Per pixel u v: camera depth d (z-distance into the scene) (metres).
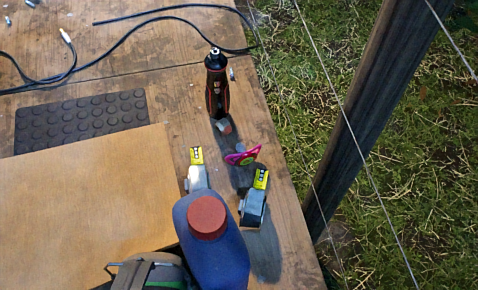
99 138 0.674
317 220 1.073
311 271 0.587
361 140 0.720
